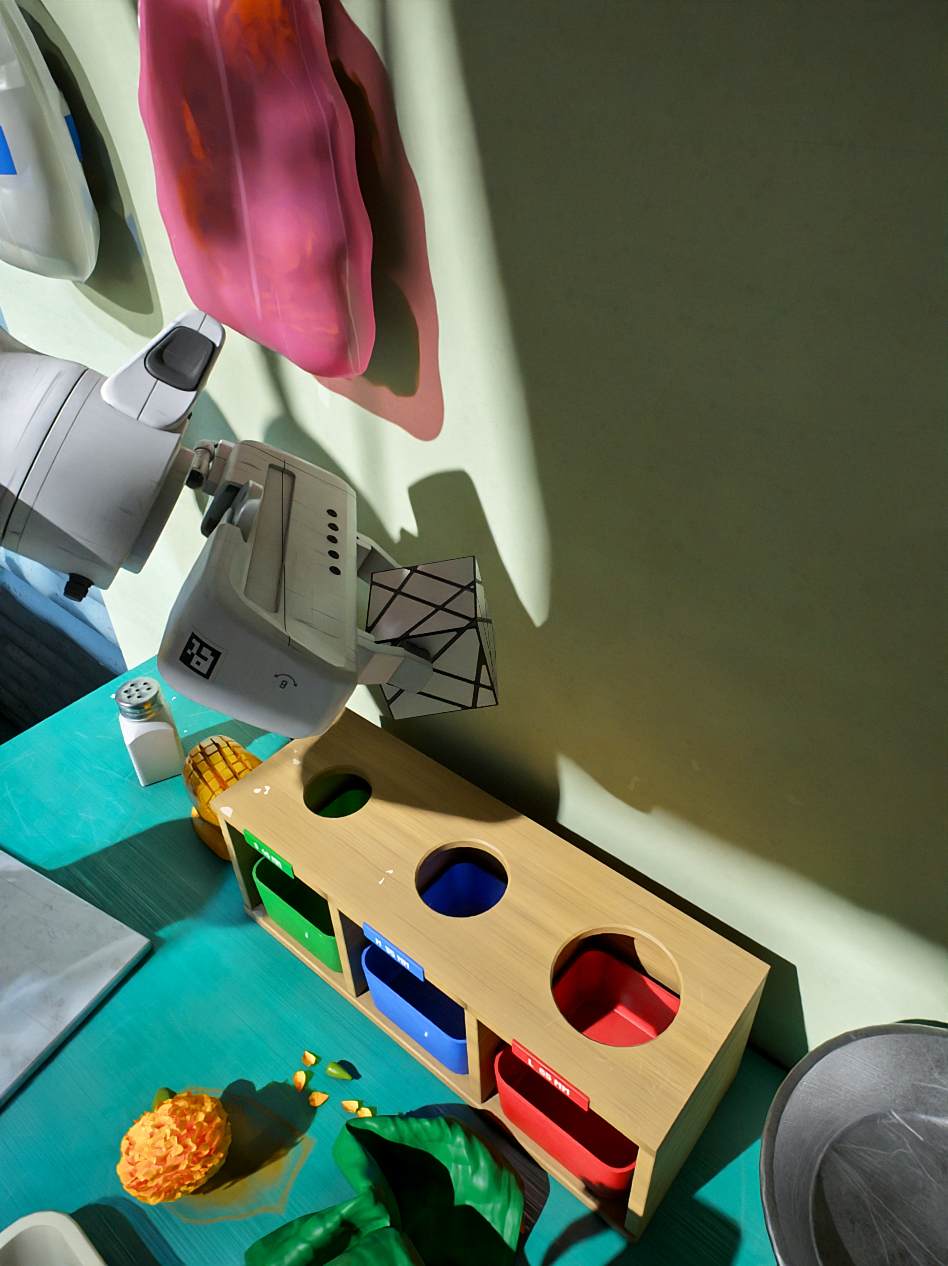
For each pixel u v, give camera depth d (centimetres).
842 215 33.2
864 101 31.0
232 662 34.9
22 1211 55.7
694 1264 52.6
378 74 43.6
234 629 34.2
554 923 55.7
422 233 46.6
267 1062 62.8
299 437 63.0
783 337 36.9
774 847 52.0
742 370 38.8
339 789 74.8
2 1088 60.8
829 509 39.3
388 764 66.9
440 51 40.7
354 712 71.5
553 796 64.3
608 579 50.2
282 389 61.5
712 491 42.8
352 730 69.9
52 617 145.9
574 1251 53.3
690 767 53.4
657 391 42.1
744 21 32.1
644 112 36.1
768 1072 61.4
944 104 29.5
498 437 50.3
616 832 61.5
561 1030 50.2
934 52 29.0
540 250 42.5
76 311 75.1
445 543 58.1
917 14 28.8
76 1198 56.2
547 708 59.7
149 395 38.2
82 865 76.8
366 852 60.4
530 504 51.3
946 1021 49.9
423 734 72.1
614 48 35.6
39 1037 63.6
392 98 43.7
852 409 36.5
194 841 78.6
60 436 35.5
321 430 60.9
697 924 55.4
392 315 51.0
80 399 36.4
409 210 46.5
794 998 57.7
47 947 69.3
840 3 30.0
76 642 144.2
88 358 77.9
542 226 41.7
